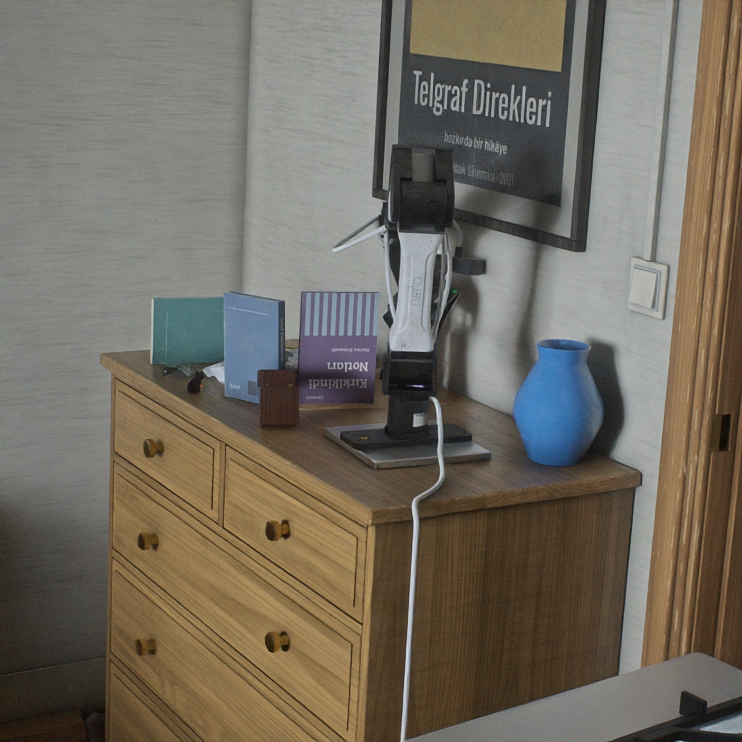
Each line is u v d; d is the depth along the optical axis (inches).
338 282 127.21
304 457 96.33
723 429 93.27
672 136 93.39
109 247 134.23
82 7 128.64
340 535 91.69
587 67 98.07
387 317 108.86
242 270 141.24
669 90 93.12
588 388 96.59
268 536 96.67
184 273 138.36
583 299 101.37
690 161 90.99
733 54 87.93
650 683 67.42
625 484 97.00
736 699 65.38
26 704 138.94
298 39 129.93
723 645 95.62
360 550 90.13
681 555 94.23
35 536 136.29
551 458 97.17
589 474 96.35
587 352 96.74
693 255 91.35
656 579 95.98
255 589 101.37
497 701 96.10
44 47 127.72
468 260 108.97
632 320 97.52
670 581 95.06
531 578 95.44
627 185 97.05
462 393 113.56
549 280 104.18
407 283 96.21
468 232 111.55
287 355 112.85
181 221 137.17
